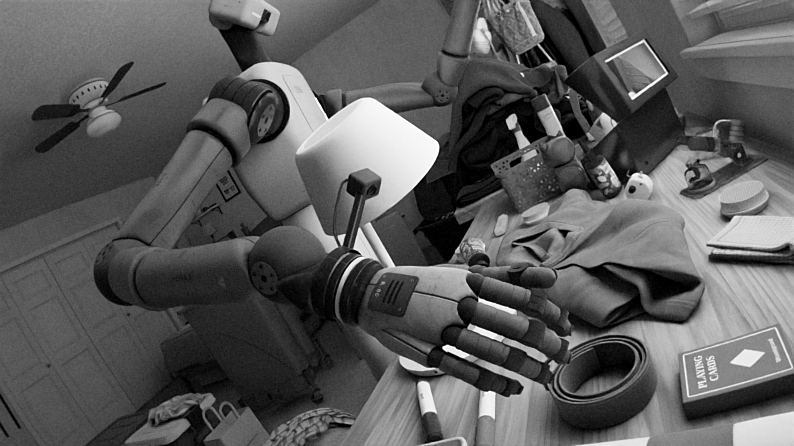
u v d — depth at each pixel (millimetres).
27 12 1649
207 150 703
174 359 4030
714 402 295
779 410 260
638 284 471
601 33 2516
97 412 4268
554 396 388
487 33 2682
